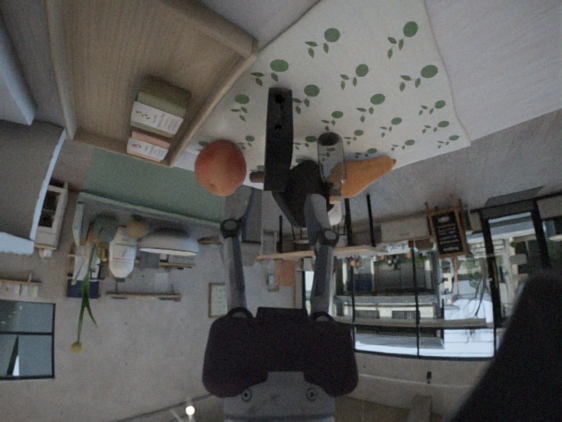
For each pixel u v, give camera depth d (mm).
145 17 126
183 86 204
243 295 92
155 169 571
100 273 2371
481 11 115
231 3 131
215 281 3832
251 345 65
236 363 59
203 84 204
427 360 3221
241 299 90
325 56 181
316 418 51
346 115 265
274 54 180
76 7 100
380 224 3991
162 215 551
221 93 194
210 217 696
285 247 5569
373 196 2694
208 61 178
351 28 152
